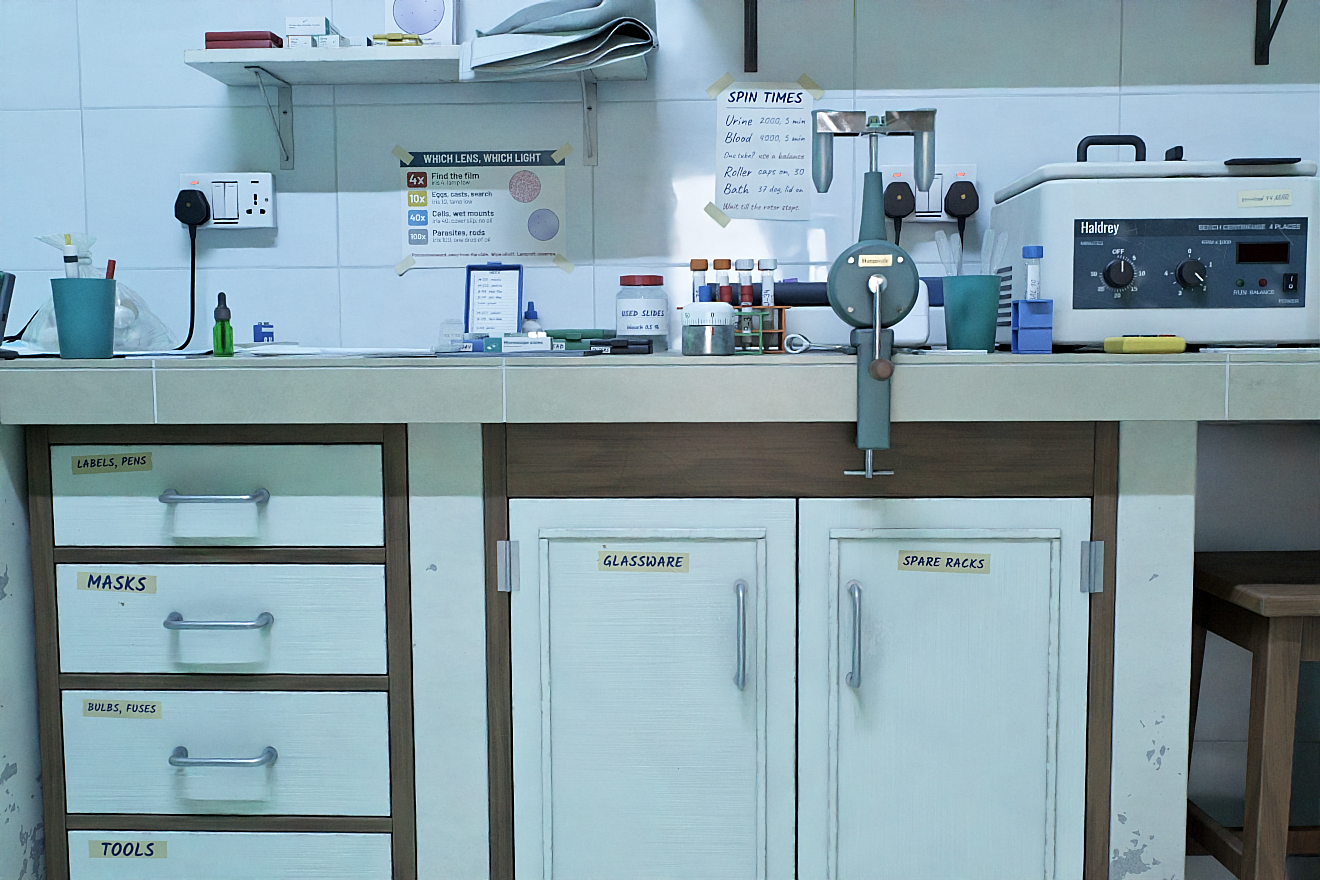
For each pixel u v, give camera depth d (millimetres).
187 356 1498
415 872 1549
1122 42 1948
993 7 1951
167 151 2019
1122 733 1499
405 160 2003
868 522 1491
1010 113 1963
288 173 2014
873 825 1520
